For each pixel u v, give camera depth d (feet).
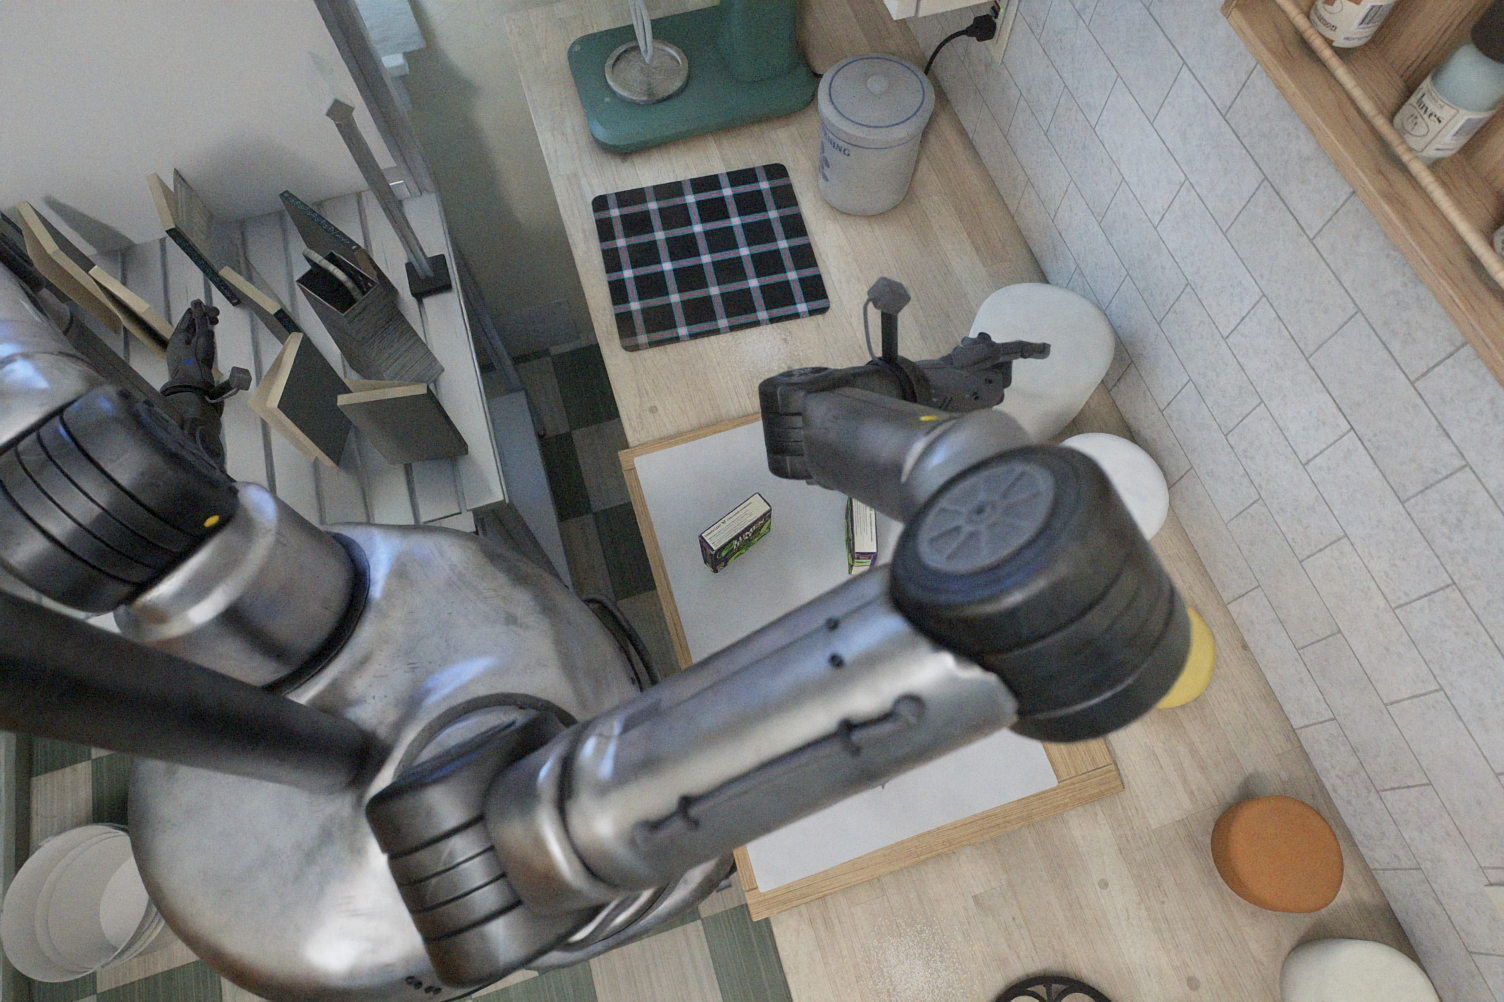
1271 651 3.184
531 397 7.180
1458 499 2.277
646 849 1.248
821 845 2.974
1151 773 3.132
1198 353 3.105
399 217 3.907
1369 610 2.677
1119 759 3.151
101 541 1.717
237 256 4.369
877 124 3.640
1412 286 2.231
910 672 1.102
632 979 5.536
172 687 1.396
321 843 2.010
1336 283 2.453
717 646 3.237
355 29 3.667
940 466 1.361
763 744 1.181
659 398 3.730
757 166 4.213
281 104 3.999
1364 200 2.003
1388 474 2.467
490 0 4.623
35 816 5.915
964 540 1.102
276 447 3.975
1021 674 1.069
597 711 2.194
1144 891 2.981
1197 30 2.682
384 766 2.036
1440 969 2.819
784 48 4.219
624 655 2.722
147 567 1.816
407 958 1.977
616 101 4.245
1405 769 2.720
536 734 1.522
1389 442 2.433
